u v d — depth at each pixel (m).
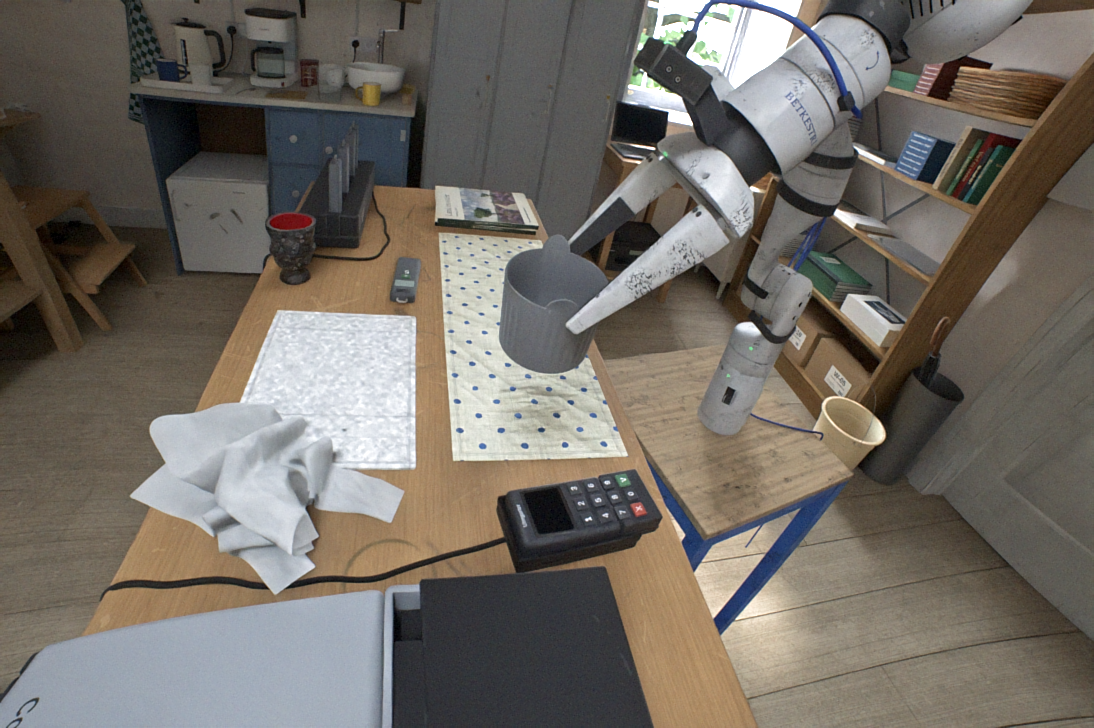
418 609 0.327
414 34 2.459
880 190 2.348
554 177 2.586
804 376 2.465
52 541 1.266
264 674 0.265
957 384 1.945
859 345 2.390
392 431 0.644
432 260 1.039
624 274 0.370
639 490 0.583
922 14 0.311
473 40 2.134
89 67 2.236
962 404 1.920
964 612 1.606
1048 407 1.715
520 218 1.239
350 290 0.896
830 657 1.402
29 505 1.331
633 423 0.937
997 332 1.800
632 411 0.964
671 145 0.406
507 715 0.254
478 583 0.317
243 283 2.434
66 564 1.226
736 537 1.734
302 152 2.188
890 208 2.291
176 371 1.864
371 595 0.306
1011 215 1.646
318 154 2.209
